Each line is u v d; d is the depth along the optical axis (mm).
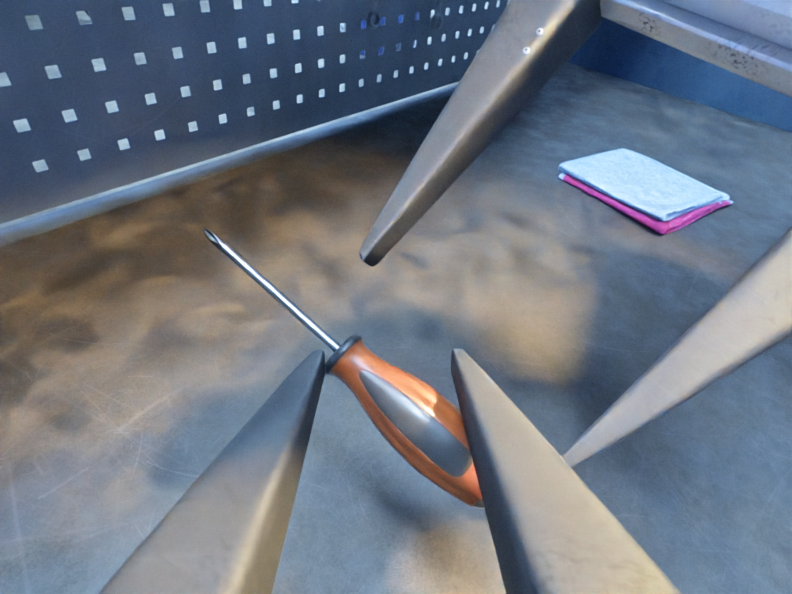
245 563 82
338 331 378
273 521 97
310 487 283
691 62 954
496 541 104
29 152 422
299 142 637
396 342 376
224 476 103
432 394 163
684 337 130
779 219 600
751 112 929
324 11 580
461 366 161
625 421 132
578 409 346
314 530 265
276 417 128
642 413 130
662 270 489
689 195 583
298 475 124
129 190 510
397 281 432
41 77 402
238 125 568
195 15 470
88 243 426
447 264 458
